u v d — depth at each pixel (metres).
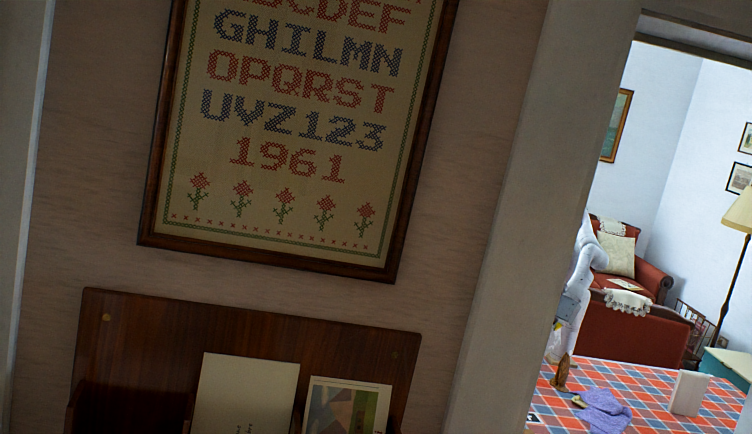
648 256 7.245
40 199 0.804
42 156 0.793
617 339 4.268
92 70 0.779
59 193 0.805
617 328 4.257
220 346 0.868
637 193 7.139
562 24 0.832
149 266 0.842
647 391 3.112
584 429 2.623
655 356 4.247
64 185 0.804
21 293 0.824
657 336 4.225
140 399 0.868
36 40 0.746
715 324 6.104
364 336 0.895
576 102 0.863
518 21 0.841
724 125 6.427
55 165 0.797
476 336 0.913
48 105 0.781
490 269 0.894
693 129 6.869
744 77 6.262
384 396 0.913
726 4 0.865
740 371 5.036
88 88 0.783
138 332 0.847
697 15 0.862
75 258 0.826
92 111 0.790
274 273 0.868
